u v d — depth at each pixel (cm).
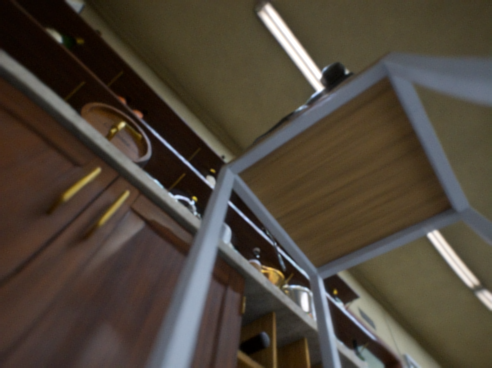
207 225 43.8
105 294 42.6
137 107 168.3
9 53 123.4
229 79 246.1
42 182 45.5
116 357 38.6
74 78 125.5
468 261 322.8
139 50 233.1
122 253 49.2
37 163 46.8
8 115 48.4
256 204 66.2
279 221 71.1
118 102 129.3
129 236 52.5
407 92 51.6
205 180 147.0
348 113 56.7
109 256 46.9
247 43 231.3
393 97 54.6
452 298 353.0
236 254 72.9
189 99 252.5
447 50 223.6
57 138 52.8
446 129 252.5
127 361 39.4
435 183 62.7
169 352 26.2
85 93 128.4
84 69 123.2
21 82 52.8
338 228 70.7
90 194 51.1
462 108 243.2
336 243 73.1
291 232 72.5
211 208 48.5
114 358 38.4
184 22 227.4
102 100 129.4
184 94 250.7
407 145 59.0
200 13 223.4
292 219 70.5
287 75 240.9
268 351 69.9
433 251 320.0
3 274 34.8
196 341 50.2
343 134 58.9
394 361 281.9
